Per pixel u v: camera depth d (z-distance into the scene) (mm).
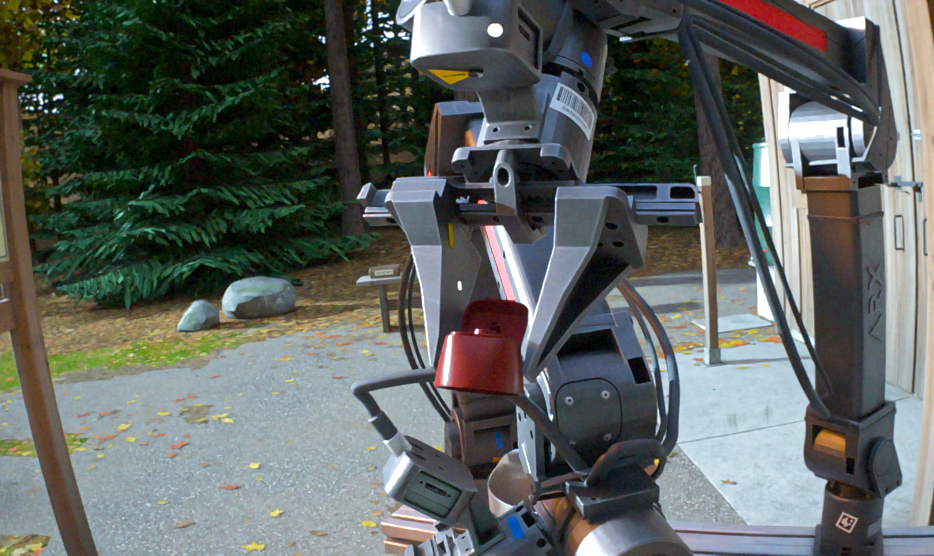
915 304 3005
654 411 388
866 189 494
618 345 401
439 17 283
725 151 379
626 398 384
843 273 509
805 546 601
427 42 285
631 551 340
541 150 322
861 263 498
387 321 6047
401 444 400
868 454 522
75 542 2103
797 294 4296
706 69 381
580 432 380
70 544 2104
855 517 548
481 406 673
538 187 332
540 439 390
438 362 323
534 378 308
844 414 529
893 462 529
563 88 349
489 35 273
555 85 348
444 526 506
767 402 3349
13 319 1970
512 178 328
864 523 547
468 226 367
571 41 363
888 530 590
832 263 518
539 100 340
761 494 2412
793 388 3488
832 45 465
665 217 321
